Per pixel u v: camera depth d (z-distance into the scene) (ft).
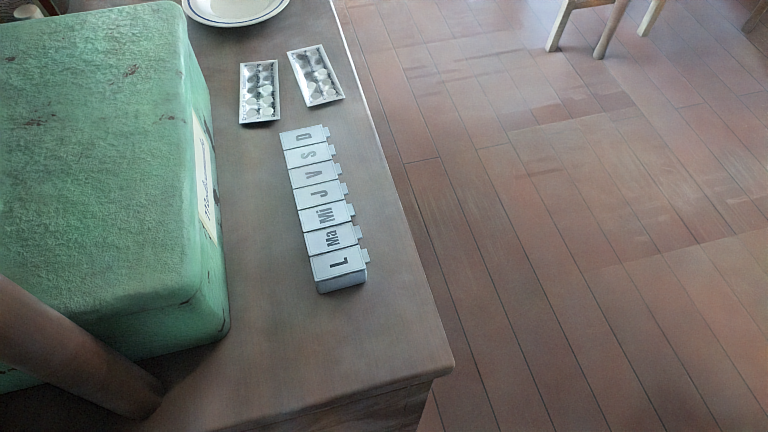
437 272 4.408
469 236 4.618
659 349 4.020
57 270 0.903
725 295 4.287
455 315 4.181
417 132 5.355
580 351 4.010
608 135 5.334
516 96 5.670
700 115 5.504
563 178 5.004
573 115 5.501
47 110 1.132
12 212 0.974
